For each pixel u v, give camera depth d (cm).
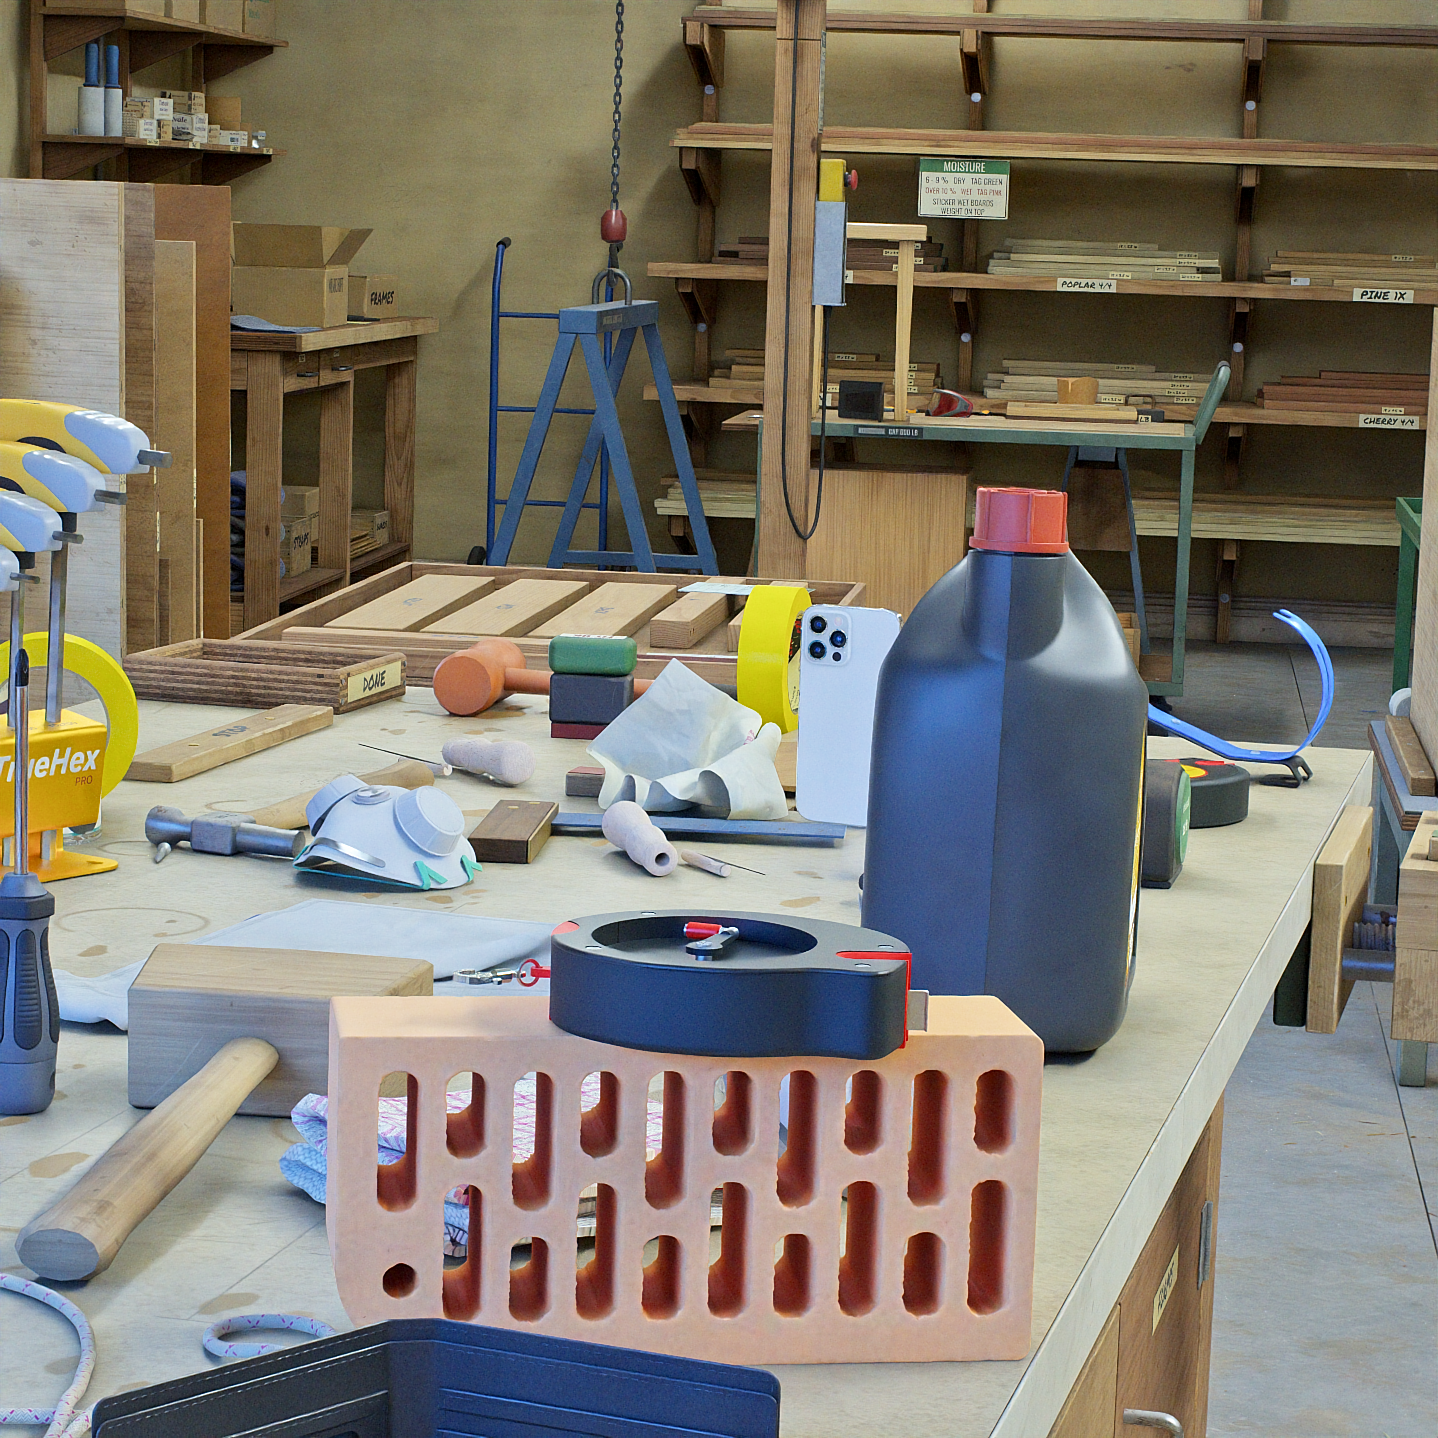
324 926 203.4
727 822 239.2
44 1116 161.5
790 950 131.5
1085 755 175.0
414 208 1140.2
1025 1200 130.7
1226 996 194.7
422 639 390.3
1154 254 1088.0
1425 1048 545.3
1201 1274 273.7
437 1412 105.2
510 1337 104.2
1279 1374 407.7
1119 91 1108.4
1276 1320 427.7
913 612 179.2
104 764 237.3
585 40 1126.5
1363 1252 457.3
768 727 252.6
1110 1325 224.3
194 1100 152.1
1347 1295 438.7
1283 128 1103.8
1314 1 1097.7
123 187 612.7
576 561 846.3
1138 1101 170.9
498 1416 104.3
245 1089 156.4
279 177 1144.2
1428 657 586.7
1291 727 934.1
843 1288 133.8
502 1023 128.9
